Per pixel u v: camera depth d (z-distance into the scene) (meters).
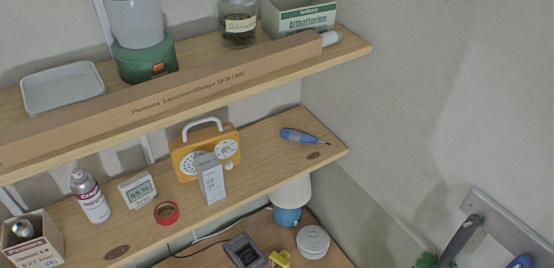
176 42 0.699
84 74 0.610
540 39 0.459
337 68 0.837
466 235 0.637
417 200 0.769
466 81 0.569
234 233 1.192
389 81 0.711
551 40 0.449
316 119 0.986
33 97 0.563
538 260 0.560
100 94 0.547
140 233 0.726
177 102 0.556
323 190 1.123
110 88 0.590
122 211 0.762
